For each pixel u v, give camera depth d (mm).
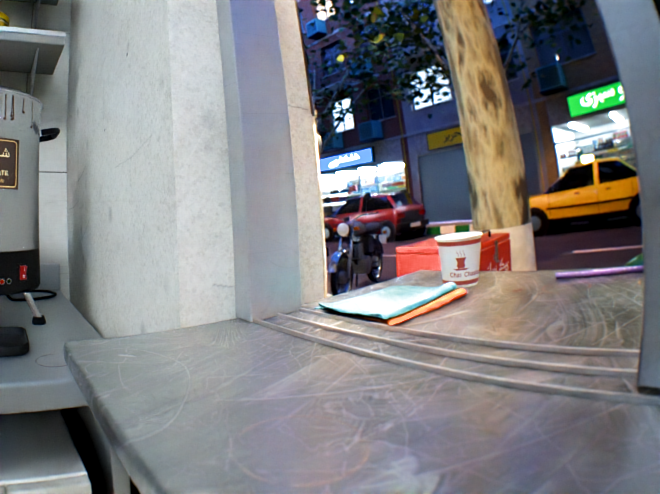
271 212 417
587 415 95
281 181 431
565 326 193
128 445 163
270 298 396
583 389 110
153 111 481
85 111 857
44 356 474
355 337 294
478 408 140
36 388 383
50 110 1073
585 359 140
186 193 417
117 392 226
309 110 509
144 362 282
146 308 474
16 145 660
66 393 394
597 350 138
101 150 709
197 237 411
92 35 838
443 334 248
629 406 84
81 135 885
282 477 127
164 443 163
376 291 418
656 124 101
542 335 195
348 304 377
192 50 456
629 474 54
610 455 66
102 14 764
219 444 160
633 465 56
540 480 75
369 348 263
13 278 610
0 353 456
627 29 112
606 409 91
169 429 177
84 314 813
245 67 443
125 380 247
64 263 1002
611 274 255
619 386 100
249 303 387
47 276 966
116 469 413
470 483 91
